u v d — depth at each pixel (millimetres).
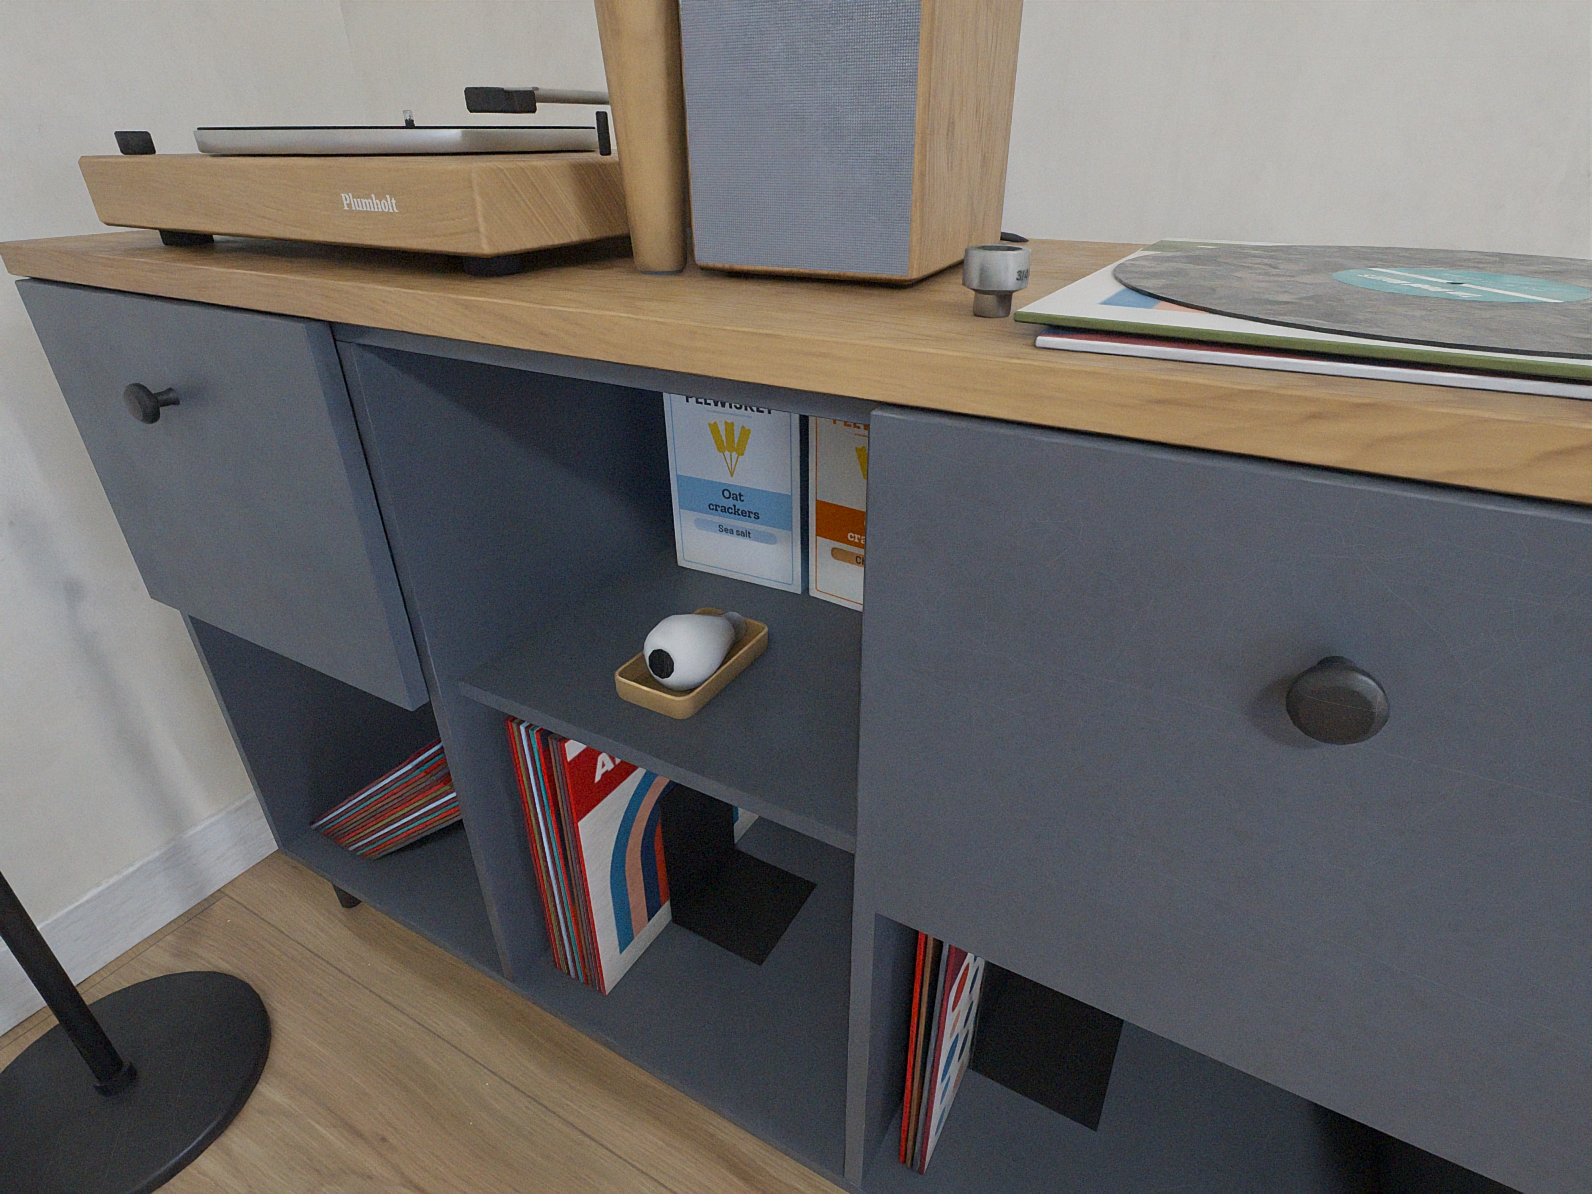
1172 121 639
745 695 656
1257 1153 693
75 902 945
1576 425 247
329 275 511
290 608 684
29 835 901
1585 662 266
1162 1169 683
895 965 597
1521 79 539
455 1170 791
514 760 717
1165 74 629
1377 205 601
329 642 676
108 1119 812
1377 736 307
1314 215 621
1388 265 442
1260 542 298
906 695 407
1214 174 640
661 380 426
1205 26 605
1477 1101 349
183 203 582
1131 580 327
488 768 732
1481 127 558
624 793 762
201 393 610
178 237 650
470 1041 904
